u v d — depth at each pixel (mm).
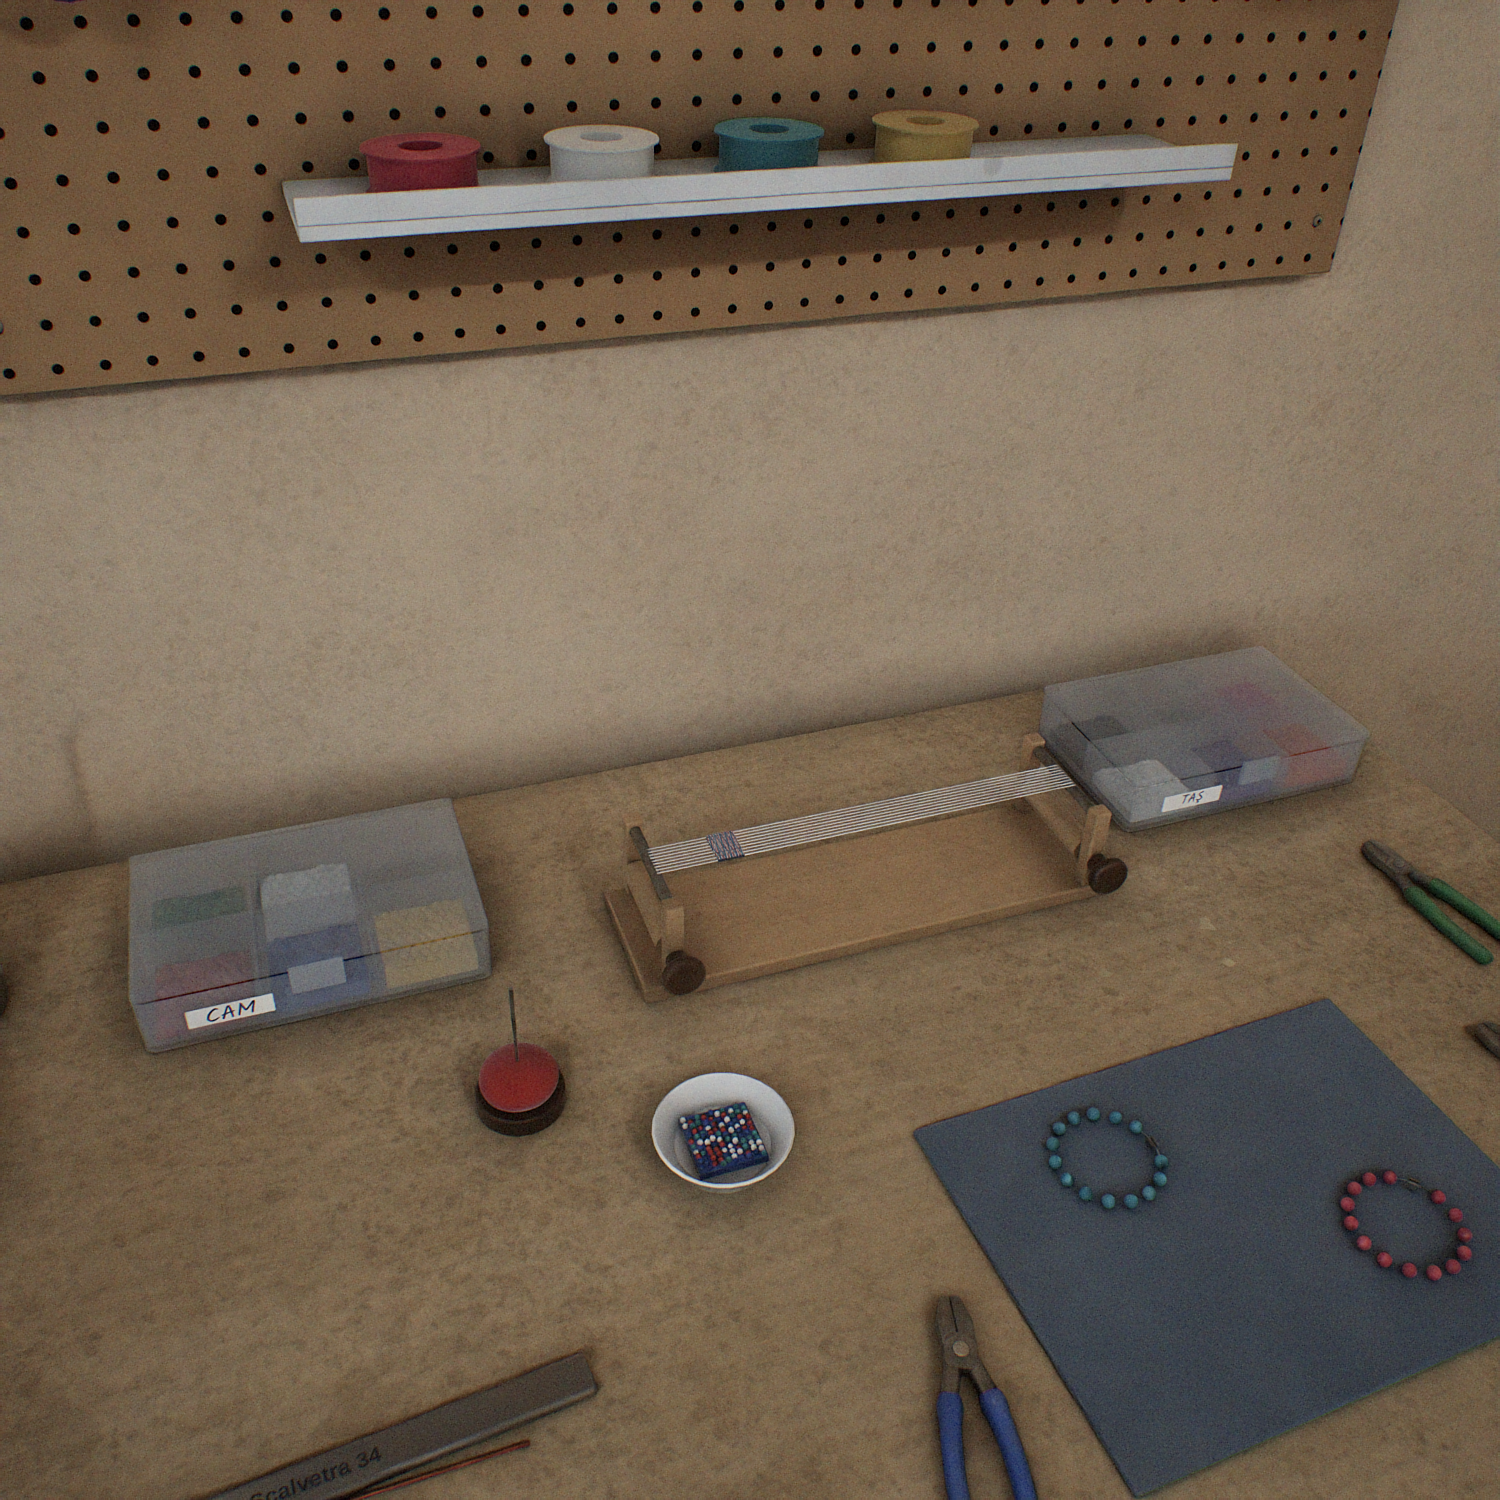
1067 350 1045
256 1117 798
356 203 707
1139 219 980
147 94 734
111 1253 723
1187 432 1127
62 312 777
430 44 768
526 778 1088
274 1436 646
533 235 843
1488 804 1564
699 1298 711
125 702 939
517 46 783
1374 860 1007
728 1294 713
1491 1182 778
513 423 926
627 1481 634
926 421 1036
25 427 824
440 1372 675
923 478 1063
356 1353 681
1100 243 979
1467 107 1049
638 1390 670
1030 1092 829
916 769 1094
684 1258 730
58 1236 730
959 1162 780
